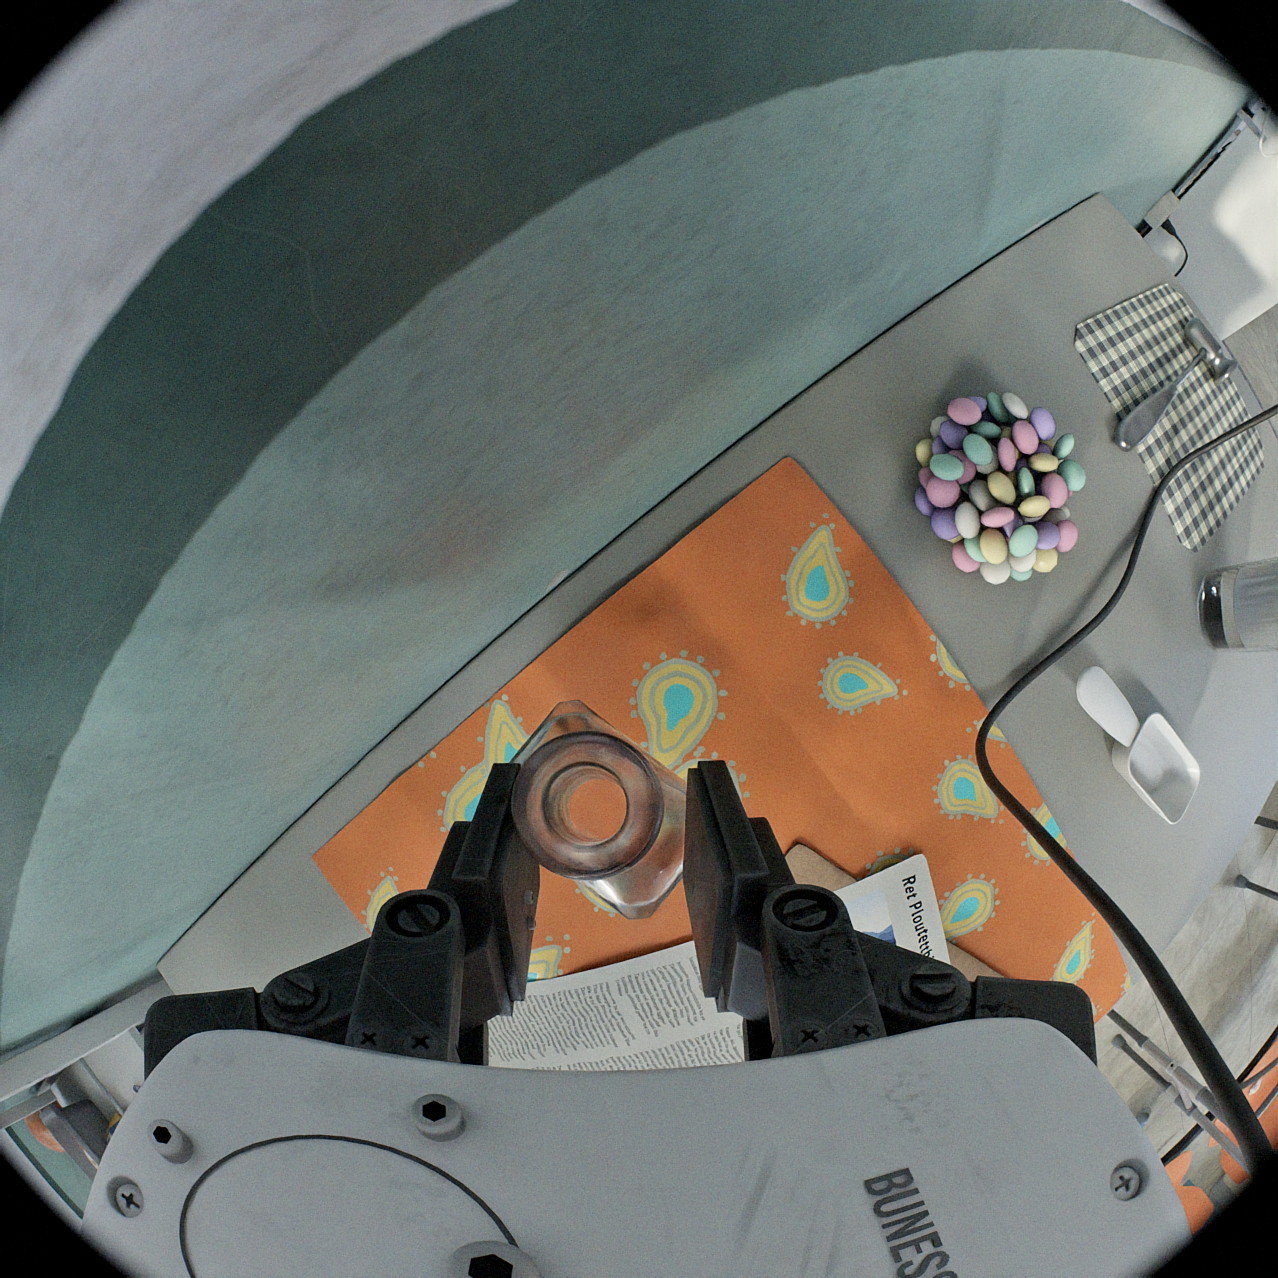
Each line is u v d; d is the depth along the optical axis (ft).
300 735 0.624
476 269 0.249
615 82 0.176
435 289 0.243
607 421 0.524
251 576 0.324
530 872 0.349
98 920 0.494
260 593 0.347
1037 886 0.812
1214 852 0.761
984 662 0.843
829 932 0.223
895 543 0.864
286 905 0.934
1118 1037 2.959
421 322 0.257
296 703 0.543
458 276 0.245
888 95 0.261
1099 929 0.790
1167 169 1.062
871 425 0.873
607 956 0.875
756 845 0.279
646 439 0.633
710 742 0.865
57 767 0.258
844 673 0.860
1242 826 0.752
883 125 0.299
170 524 0.229
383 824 0.915
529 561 0.721
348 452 0.305
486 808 0.311
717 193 0.302
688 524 0.893
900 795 0.841
